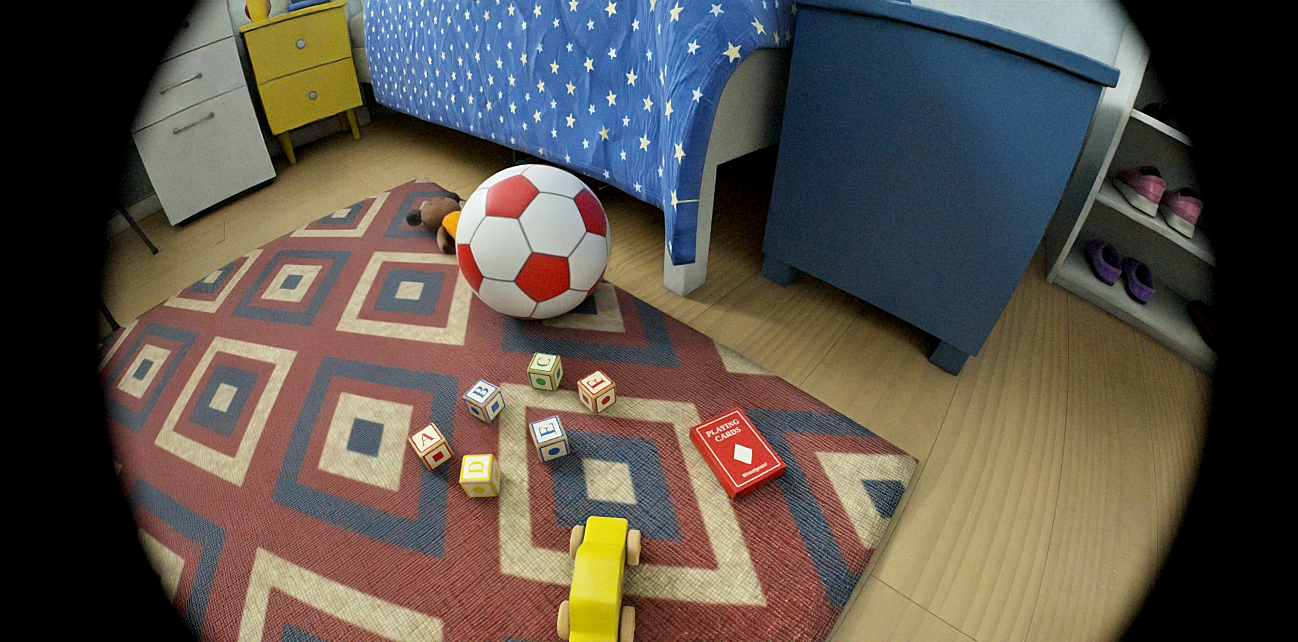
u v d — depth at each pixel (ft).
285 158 4.658
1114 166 2.469
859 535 1.302
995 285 1.565
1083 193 2.308
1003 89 1.207
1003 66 1.166
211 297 2.225
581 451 1.557
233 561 1.050
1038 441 1.578
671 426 1.655
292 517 1.230
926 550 1.265
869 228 1.879
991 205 1.441
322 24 3.734
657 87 1.677
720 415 1.621
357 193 3.480
